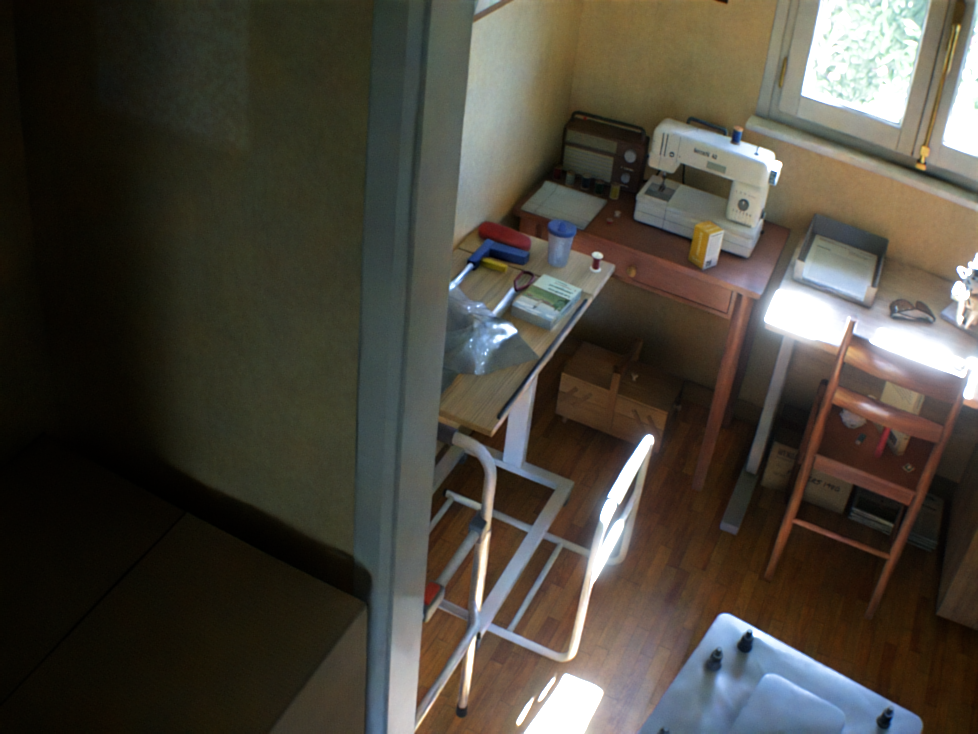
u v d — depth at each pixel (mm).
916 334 2847
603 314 3811
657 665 2836
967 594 2925
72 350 1482
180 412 1427
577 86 3437
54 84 1248
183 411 1423
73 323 1451
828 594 3097
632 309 3746
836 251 3160
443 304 1245
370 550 1359
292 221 1174
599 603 3001
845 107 3050
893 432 2908
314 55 1057
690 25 3162
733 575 3133
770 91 3138
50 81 1249
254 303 1262
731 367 3147
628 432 3511
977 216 3009
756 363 3618
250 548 1381
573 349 3925
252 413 1357
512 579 2916
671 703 1684
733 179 3037
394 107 1030
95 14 1162
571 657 2781
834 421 3002
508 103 2965
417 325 1191
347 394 1261
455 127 1116
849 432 2967
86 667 1190
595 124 3354
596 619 2952
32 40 1230
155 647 1230
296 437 1339
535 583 3017
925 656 2915
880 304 2955
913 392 2803
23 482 1421
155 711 1155
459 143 1140
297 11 1040
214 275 1271
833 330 2812
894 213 3138
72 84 1233
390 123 1041
